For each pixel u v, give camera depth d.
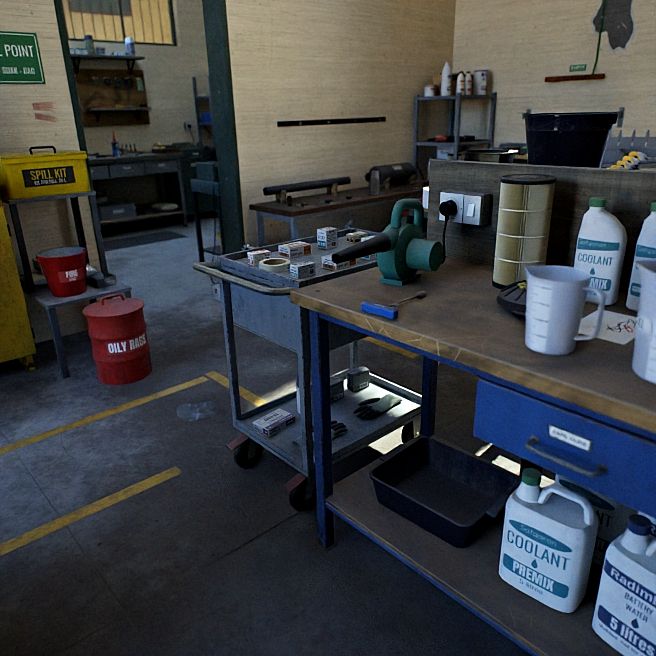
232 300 2.016
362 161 4.980
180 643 1.506
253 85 4.082
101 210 6.378
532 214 1.399
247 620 1.568
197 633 1.533
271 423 2.132
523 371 1.043
